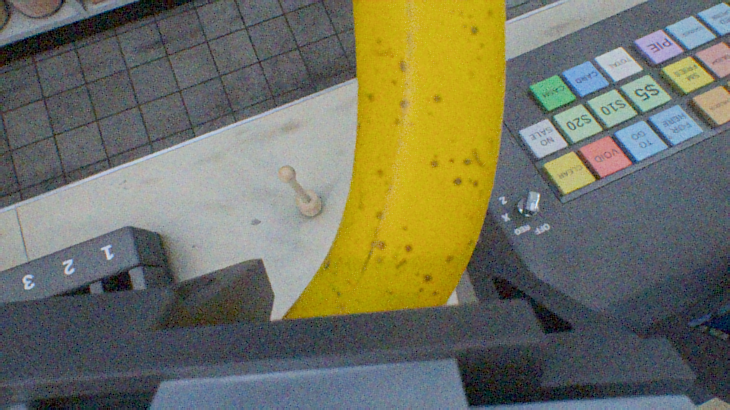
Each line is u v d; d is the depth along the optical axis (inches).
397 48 2.87
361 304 3.34
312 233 13.72
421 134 2.93
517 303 2.07
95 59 55.68
